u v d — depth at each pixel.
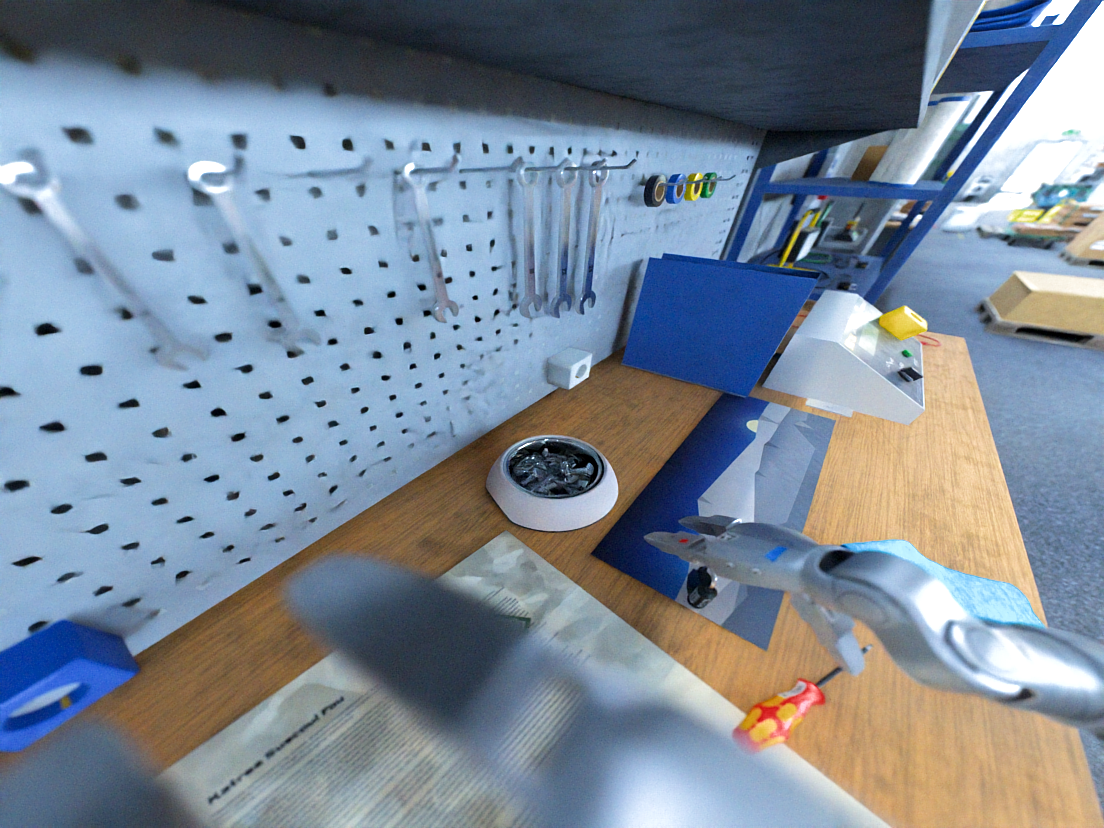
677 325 0.800
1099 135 11.270
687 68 0.332
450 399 0.551
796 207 1.950
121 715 0.345
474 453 0.656
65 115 0.195
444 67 0.322
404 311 0.414
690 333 0.795
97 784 0.068
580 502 0.505
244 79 0.236
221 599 0.417
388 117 0.308
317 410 0.392
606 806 0.054
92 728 0.080
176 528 0.341
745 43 0.259
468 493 0.578
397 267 0.381
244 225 0.251
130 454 0.287
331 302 0.347
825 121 0.752
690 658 0.390
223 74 0.229
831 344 0.730
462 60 0.331
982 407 0.799
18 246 0.203
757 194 1.277
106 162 0.212
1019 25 0.863
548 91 0.416
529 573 0.467
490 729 0.071
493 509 0.552
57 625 0.302
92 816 0.064
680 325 0.796
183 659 0.384
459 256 0.434
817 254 1.897
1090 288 2.884
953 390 0.857
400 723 0.342
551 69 0.343
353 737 0.333
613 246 0.695
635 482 0.601
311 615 0.099
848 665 0.309
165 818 0.061
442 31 0.243
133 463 0.292
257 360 0.323
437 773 0.314
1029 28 0.836
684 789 0.055
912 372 0.749
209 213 0.255
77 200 0.211
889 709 0.356
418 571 0.468
